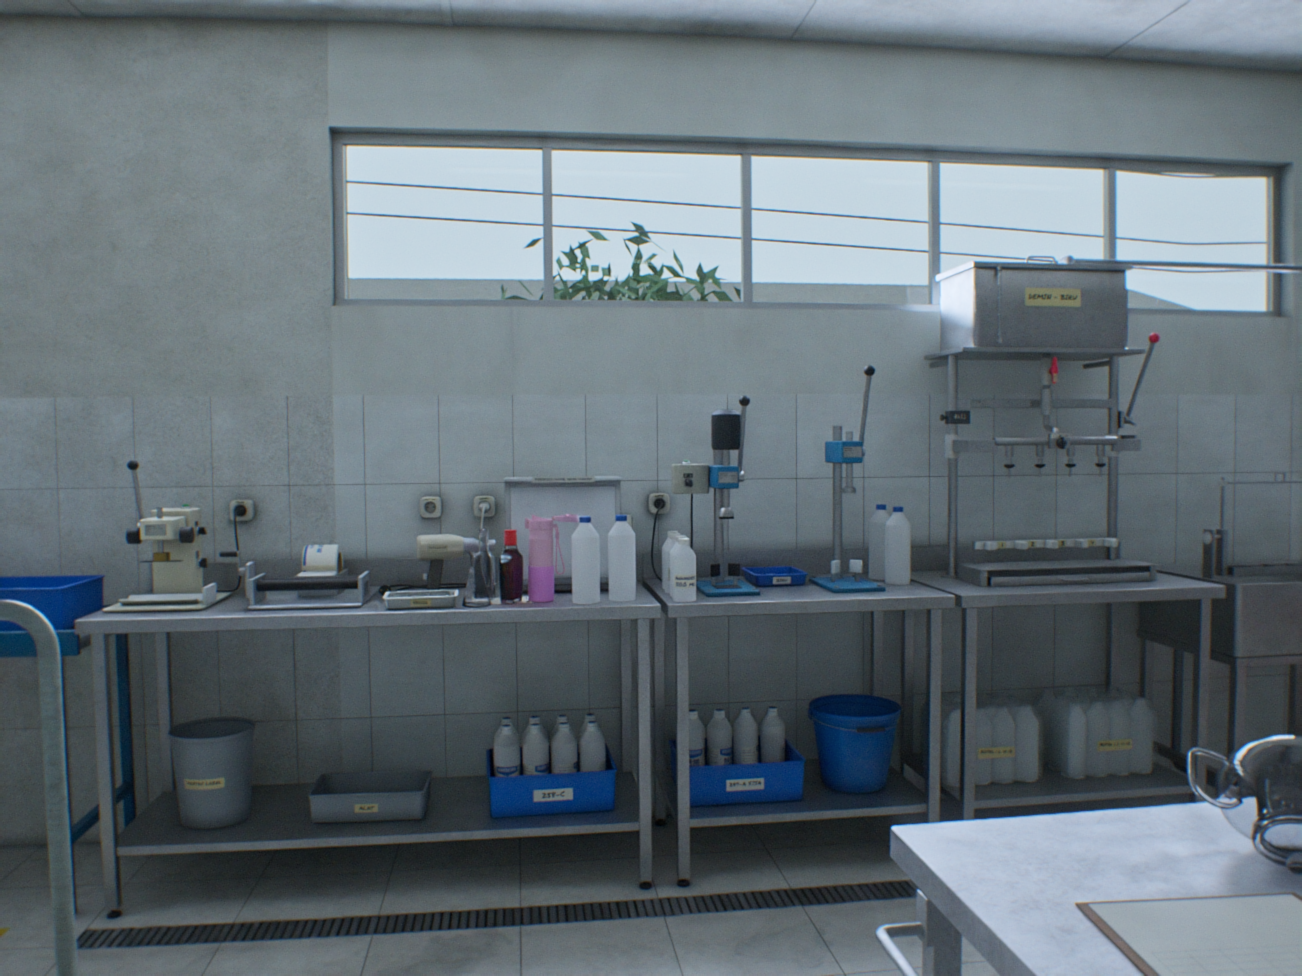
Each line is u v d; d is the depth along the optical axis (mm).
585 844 3312
